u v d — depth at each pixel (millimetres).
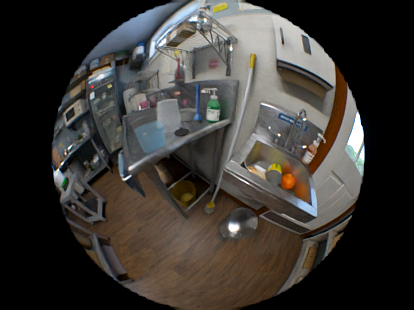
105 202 586
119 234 377
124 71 716
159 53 484
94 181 750
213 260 419
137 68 912
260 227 658
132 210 701
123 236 387
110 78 408
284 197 157
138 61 684
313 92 113
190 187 936
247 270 269
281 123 315
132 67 799
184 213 634
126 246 304
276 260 254
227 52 267
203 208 885
